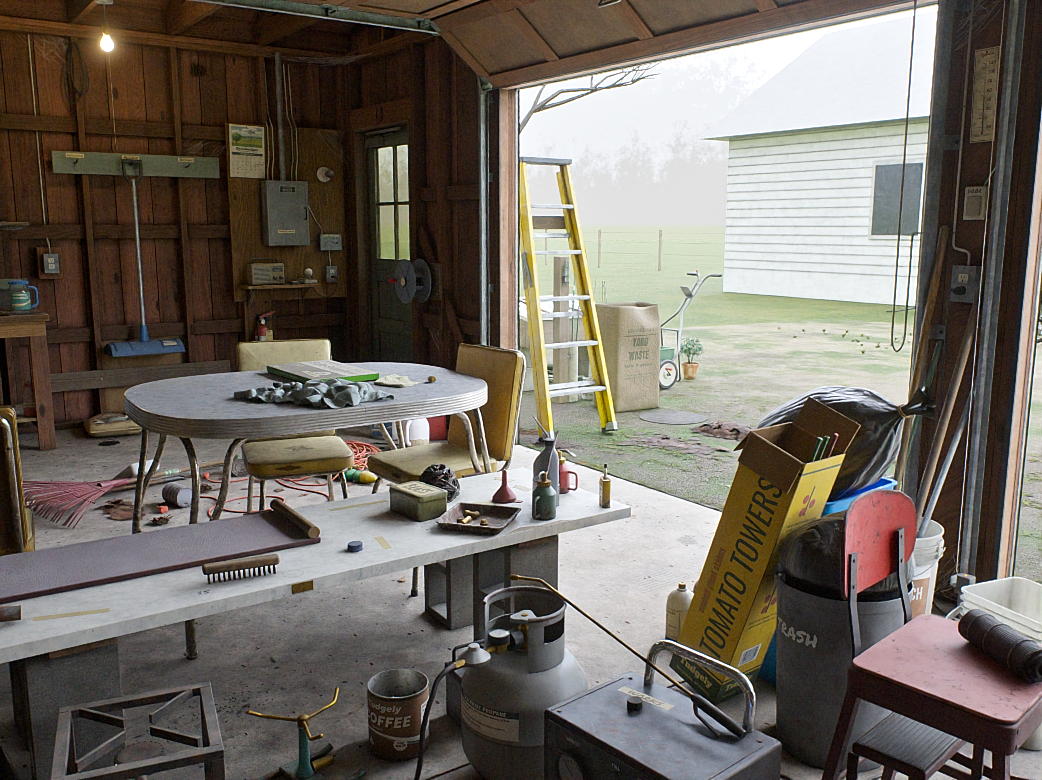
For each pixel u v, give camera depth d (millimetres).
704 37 3974
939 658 1867
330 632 3124
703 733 1842
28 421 5591
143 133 6288
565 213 6146
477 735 2176
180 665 2887
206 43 6395
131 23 6172
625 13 4114
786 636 2358
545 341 7611
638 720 1890
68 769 2049
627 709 1933
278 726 2536
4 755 1951
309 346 3989
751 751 1779
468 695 2196
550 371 7947
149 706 2641
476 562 2932
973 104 3122
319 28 6879
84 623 2120
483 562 2937
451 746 2440
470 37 5006
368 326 7237
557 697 2148
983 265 3154
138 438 5966
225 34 6525
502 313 5590
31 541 2700
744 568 2502
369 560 2522
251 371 3775
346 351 7364
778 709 2444
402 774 2315
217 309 6789
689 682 2706
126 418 6084
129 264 6399
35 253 6049
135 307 6462
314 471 3611
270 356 3928
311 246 7017
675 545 3982
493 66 5146
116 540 2631
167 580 2377
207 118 6557
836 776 1905
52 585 2301
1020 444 3214
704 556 3850
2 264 5883
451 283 6170
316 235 7028
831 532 2263
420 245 6371
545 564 2885
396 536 2718
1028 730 1683
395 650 2992
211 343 6801
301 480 4976
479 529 2735
